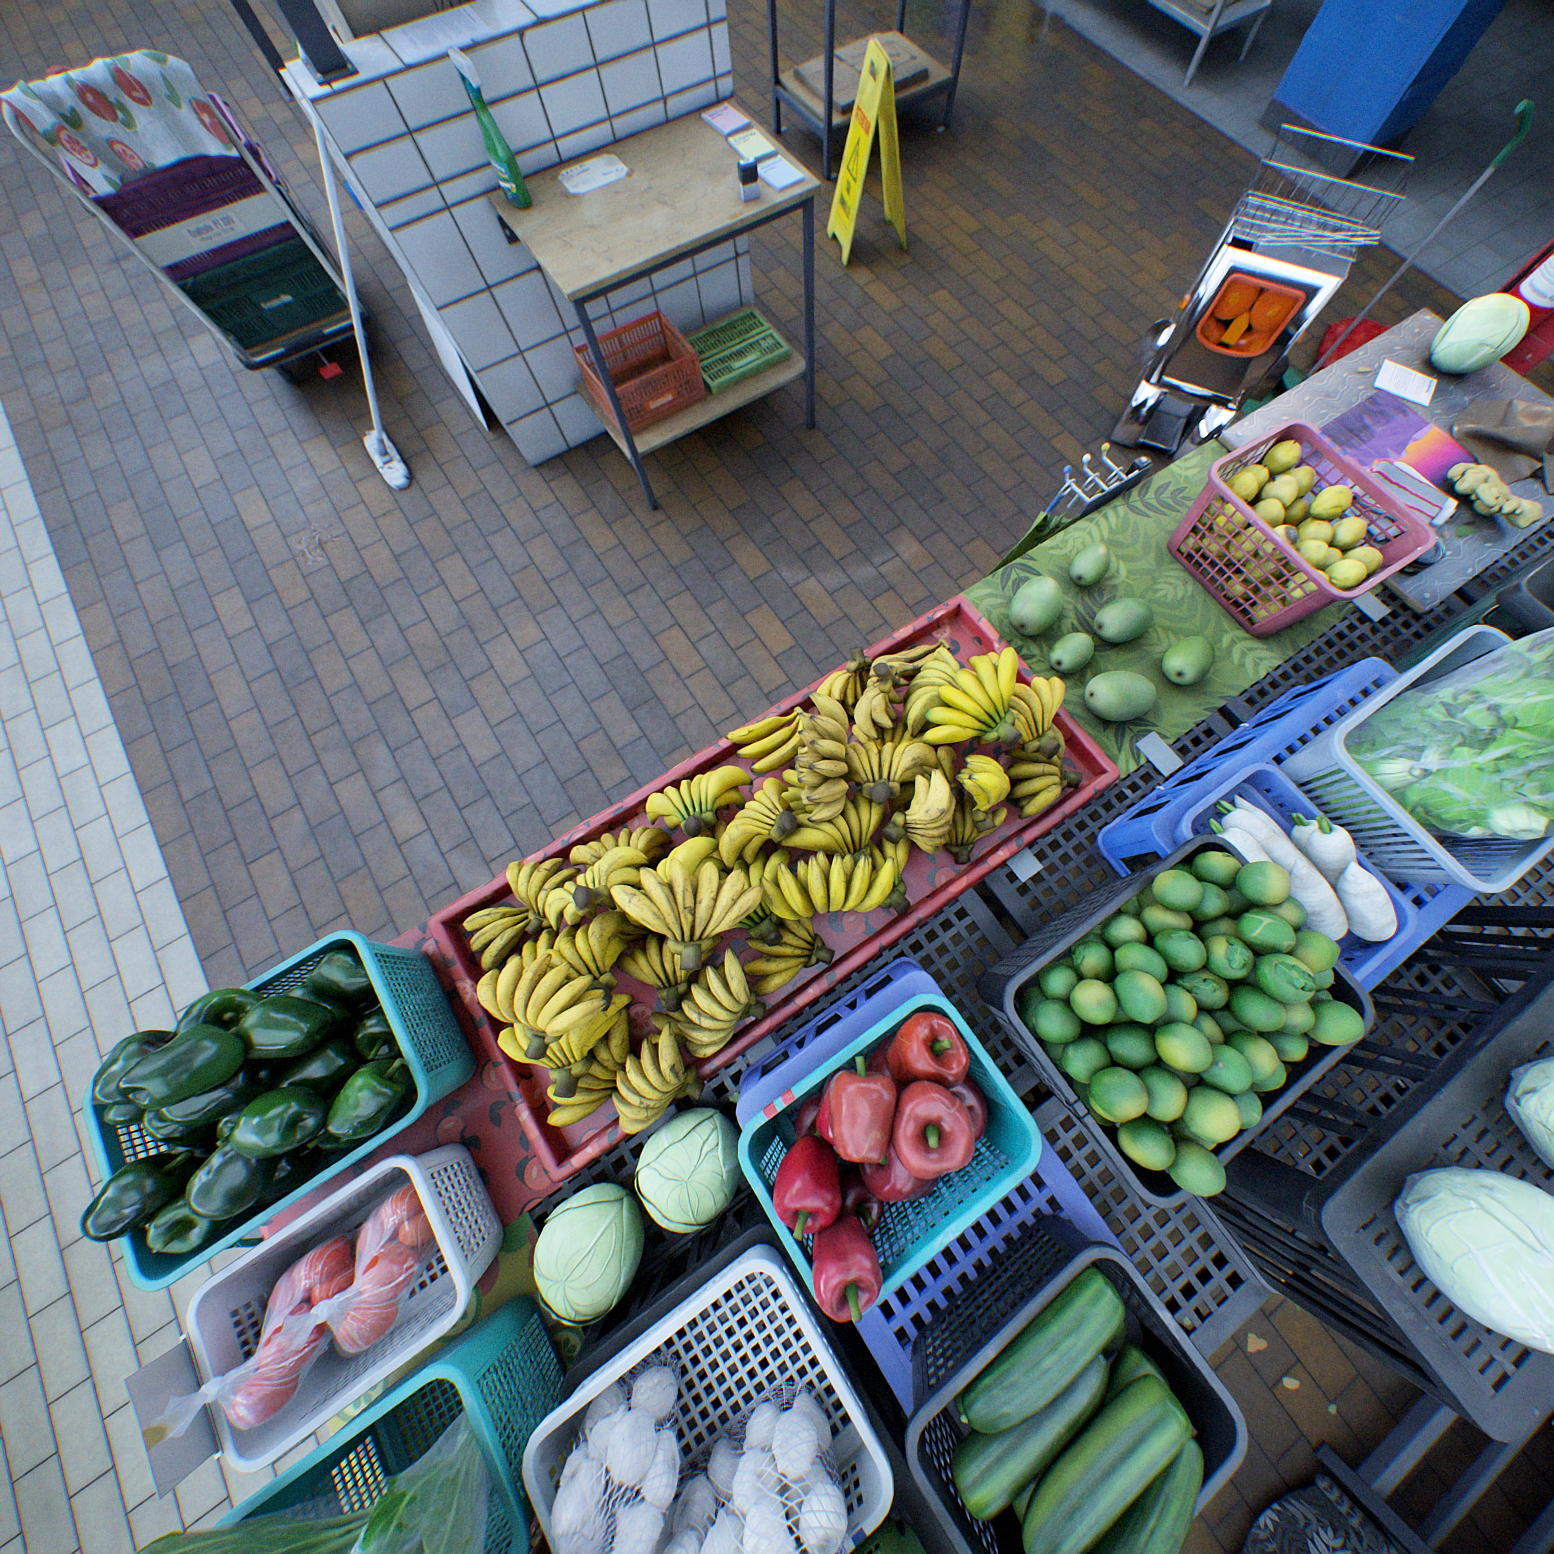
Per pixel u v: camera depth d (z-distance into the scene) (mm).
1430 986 826
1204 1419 513
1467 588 1025
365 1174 641
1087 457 1065
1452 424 1116
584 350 1961
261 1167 594
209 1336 603
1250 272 1709
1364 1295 528
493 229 1646
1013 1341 505
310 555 2173
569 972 666
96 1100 589
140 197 1807
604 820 857
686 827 763
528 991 584
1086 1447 471
